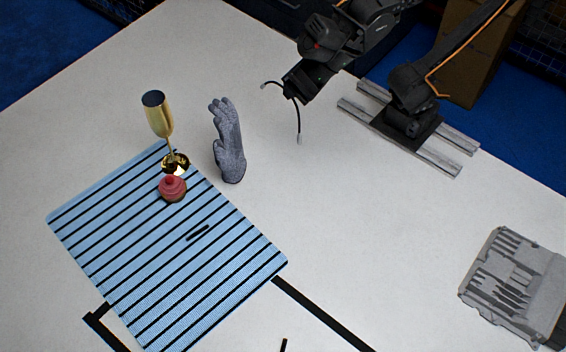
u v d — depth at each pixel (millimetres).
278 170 1261
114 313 1074
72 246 1154
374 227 1173
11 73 2553
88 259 1137
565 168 2201
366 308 1071
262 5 2395
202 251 1143
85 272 1120
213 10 1583
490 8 1065
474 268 1107
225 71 1443
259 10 2436
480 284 1066
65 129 1340
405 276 1108
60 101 1392
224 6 1593
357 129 1326
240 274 1112
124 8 2550
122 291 1096
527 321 1012
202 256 1136
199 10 1584
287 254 1140
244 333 1047
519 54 2572
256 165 1270
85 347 1037
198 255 1138
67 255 1146
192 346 1031
